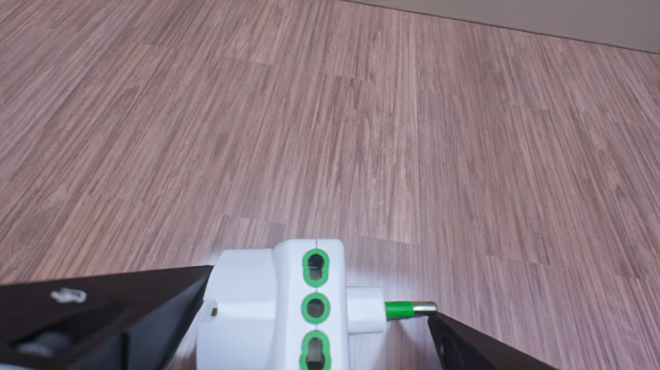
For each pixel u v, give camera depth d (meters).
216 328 0.079
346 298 0.084
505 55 0.226
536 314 0.131
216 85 0.182
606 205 0.165
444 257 0.141
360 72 0.201
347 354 0.077
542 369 0.072
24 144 0.149
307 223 0.143
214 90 0.180
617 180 0.175
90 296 0.057
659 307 0.138
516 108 0.198
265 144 0.163
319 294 0.083
